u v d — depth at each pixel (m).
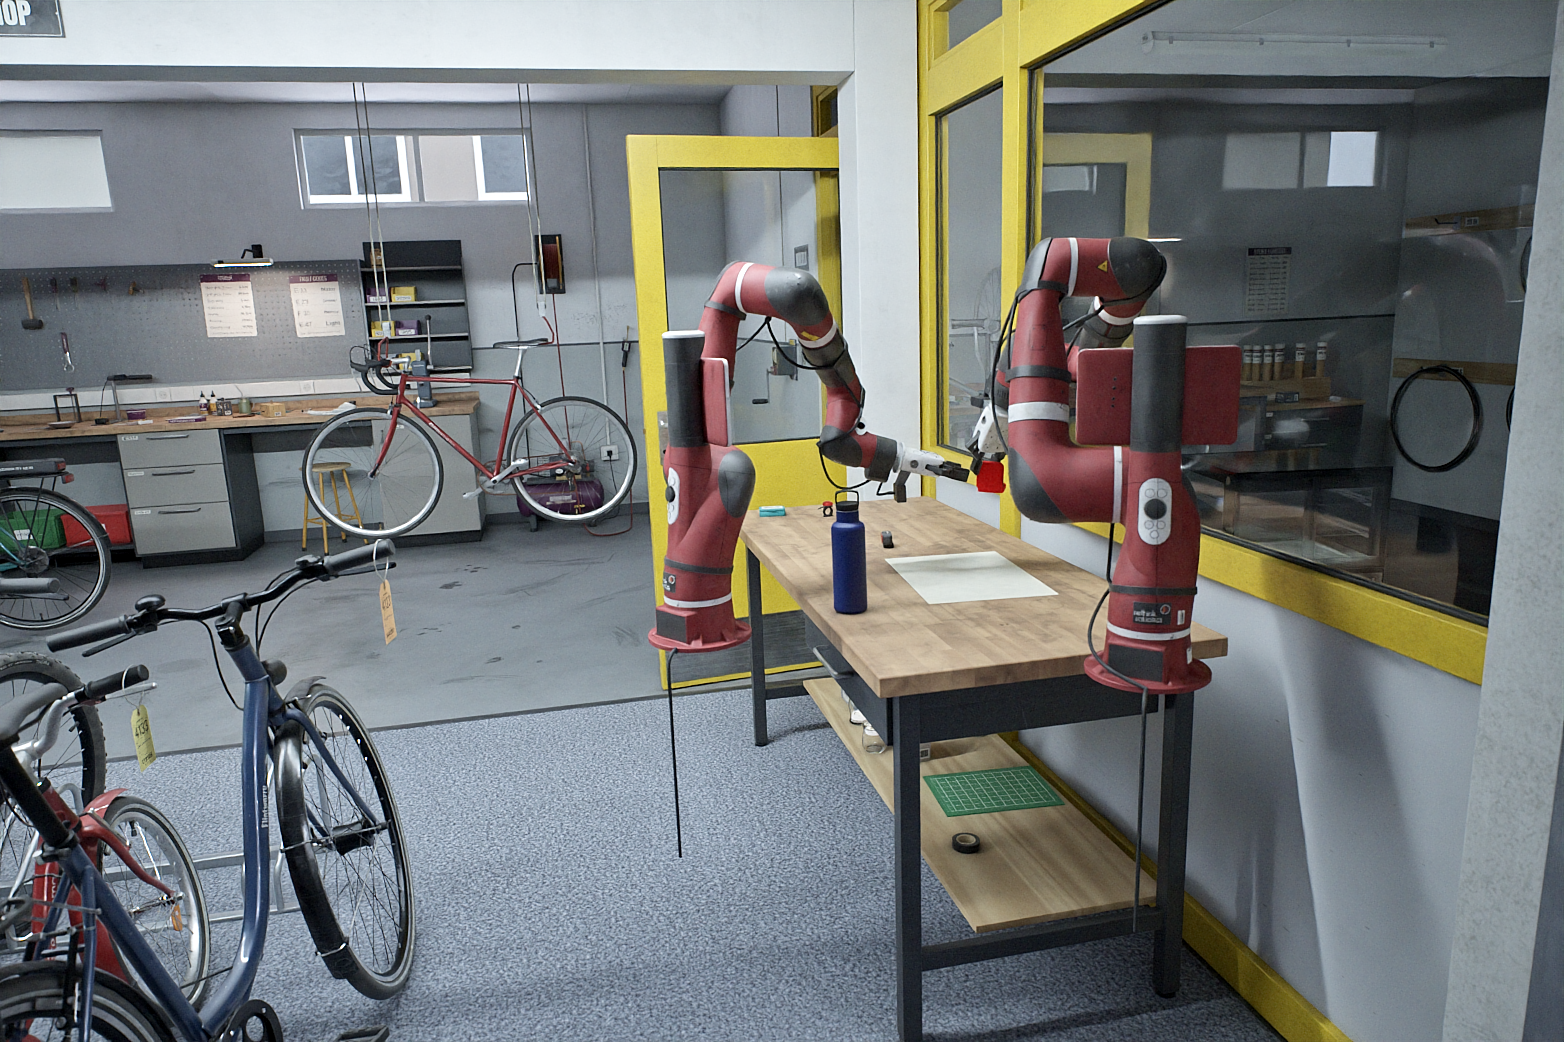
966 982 2.207
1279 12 4.352
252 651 1.921
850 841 2.805
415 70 3.152
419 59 3.113
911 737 1.882
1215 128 5.987
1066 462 1.772
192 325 6.634
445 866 2.759
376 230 6.773
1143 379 1.648
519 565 6.078
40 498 4.852
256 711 1.913
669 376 1.932
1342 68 5.525
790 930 2.415
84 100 6.219
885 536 2.730
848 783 3.146
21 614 5.434
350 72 3.145
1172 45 4.594
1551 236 1.228
